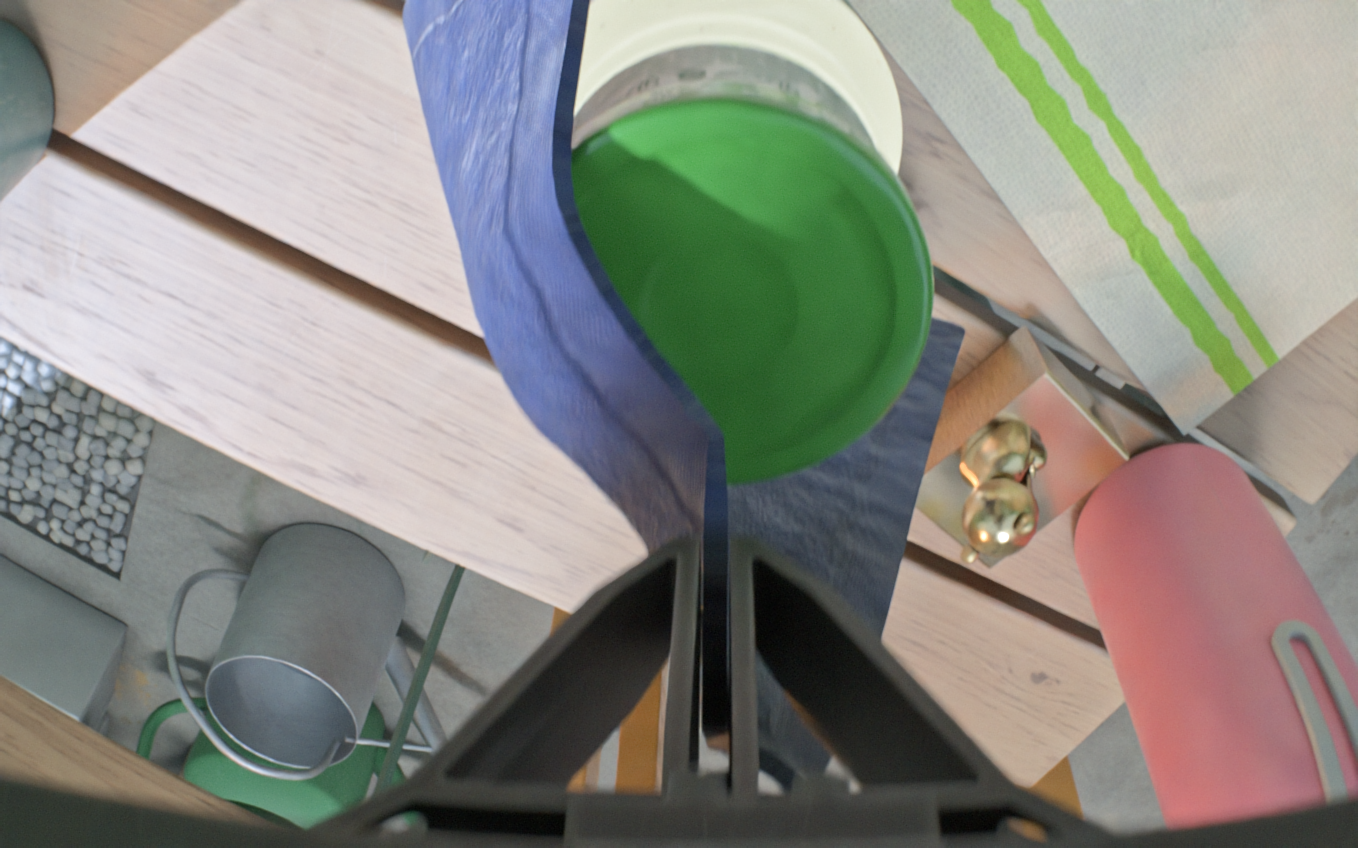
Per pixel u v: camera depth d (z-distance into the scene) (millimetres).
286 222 316
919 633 400
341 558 1277
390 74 292
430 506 372
